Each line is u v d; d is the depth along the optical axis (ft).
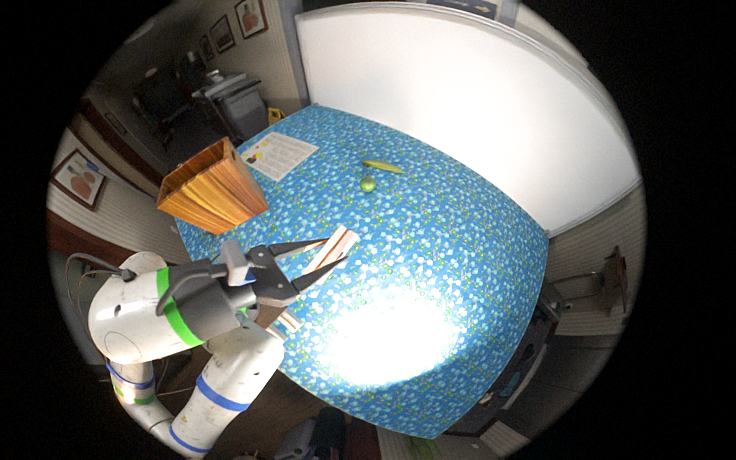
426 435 0.659
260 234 1.975
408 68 1.573
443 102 1.757
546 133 0.915
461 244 1.821
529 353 2.104
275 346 0.805
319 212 2.072
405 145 2.584
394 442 1.043
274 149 2.665
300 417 2.145
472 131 1.823
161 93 8.200
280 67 3.117
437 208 2.044
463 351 1.259
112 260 0.987
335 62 2.060
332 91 2.798
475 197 2.108
